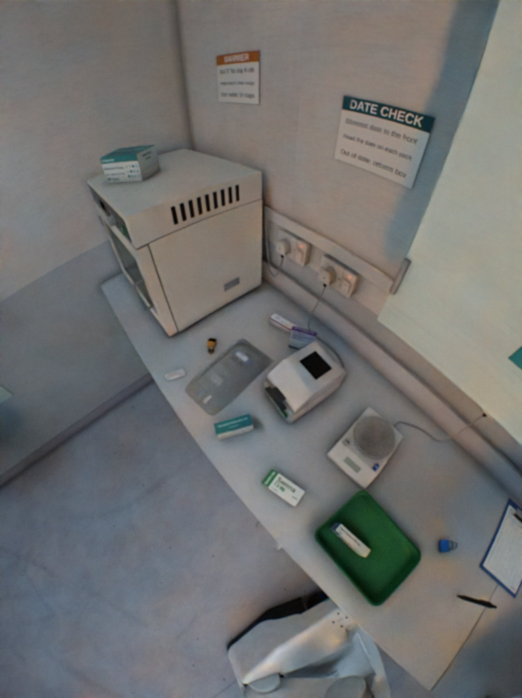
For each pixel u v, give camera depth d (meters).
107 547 1.152
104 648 0.820
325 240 0.715
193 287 0.809
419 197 0.448
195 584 1.081
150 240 0.600
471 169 0.154
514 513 0.523
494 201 0.154
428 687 0.306
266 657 0.664
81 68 0.497
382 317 0.329
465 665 0.320
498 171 0.139
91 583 1.020
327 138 0.520
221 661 0.843
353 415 0.739
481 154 0.141
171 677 0.774
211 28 0.496
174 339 0.896
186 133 0.883
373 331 0.777
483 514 0.540
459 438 0.658
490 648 0.331
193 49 0.591
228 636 0.924
